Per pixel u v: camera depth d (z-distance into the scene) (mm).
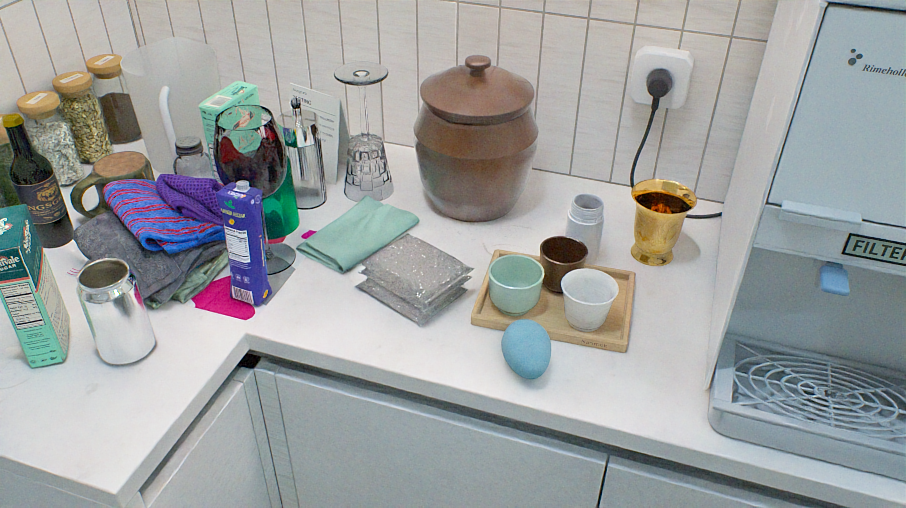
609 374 927
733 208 1003
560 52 1174
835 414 873
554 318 999
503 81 1090
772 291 872
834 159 686
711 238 1153
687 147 1196
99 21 1325
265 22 1312
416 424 972
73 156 1230
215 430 953
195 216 1050
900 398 843
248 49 1356
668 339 977
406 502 1082
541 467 941
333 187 1254
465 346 962
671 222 1046
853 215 703
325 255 1088
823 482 807
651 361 945
